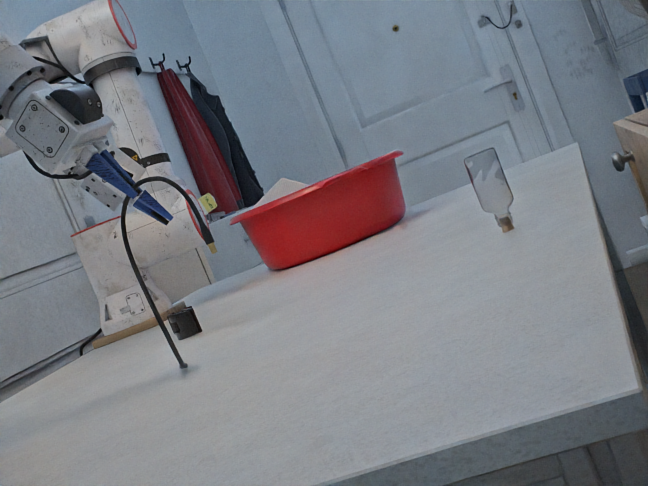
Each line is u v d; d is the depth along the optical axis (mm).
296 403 682
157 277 2980
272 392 756
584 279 704
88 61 1890
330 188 1824
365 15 4690
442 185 4742
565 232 955
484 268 936
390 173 1911
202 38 4889
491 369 562
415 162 4760
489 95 4617
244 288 1886
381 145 4773
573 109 4541
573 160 1731
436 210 1867
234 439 651
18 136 1046
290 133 4868
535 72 4533
